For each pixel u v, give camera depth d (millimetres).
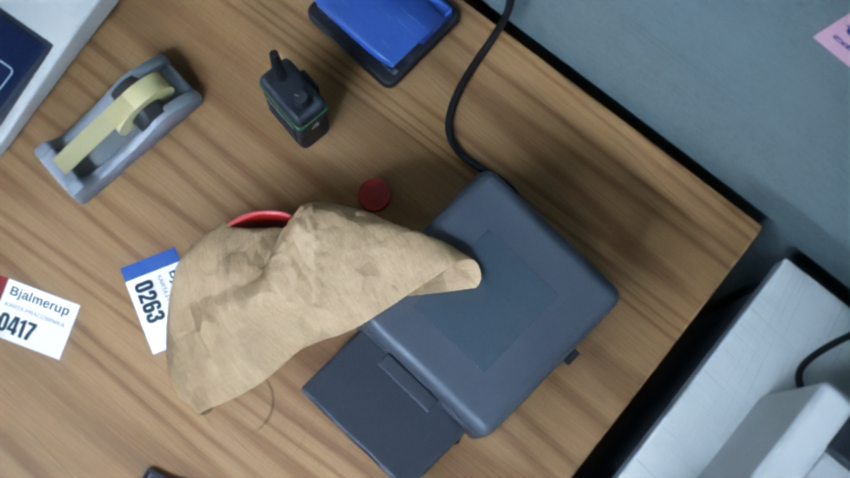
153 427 1467
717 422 1489
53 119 1507
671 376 1793
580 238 1492
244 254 1366
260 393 1472
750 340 1499
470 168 1501
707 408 1490
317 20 1504
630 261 1489
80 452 1464
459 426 1419
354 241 1336
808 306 1504
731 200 1551
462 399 1332
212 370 1392
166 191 1498
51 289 1485
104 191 1498
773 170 1386
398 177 1500
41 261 1488
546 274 1346
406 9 1464
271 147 1504
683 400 1491
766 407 1411
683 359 1805
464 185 1499
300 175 1500
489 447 1465
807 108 1204
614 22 1338
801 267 1583
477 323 1340
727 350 1498
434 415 1420
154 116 1453
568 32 1446
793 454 1251
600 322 1481
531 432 1467
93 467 1462
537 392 1472
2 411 1469
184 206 1496
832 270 1519
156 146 1504
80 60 1515
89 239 1491
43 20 1467
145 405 1470
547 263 1348
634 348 1478
